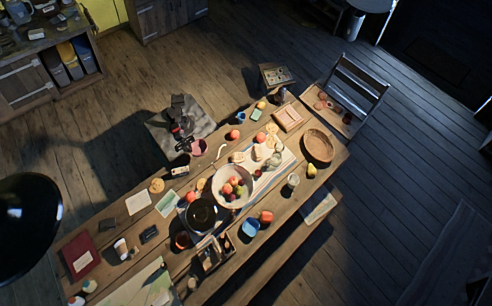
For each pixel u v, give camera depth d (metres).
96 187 2.825
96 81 3.687
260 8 4.799
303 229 2.271
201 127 2.683
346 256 2.508
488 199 2.861
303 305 2.271
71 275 1.786
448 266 2.462
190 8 4.280
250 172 2.275
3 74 2.884
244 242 1.949
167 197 2.126
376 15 4.192
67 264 1.823
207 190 2.165
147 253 1.887
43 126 3.237
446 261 2.487
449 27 4.644
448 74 3.958
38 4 3.091
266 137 2.477
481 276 2.249
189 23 4.492
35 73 3.099
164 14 4.026
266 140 2.457
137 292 1.744
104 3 3.957
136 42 4.178
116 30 4.311
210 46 4.181
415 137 3.312
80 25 3.163
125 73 3.794
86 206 2.705
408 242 2.592
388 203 2.818
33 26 3.123
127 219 2.017
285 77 3.302
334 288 2.352
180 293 1.750
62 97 3.485
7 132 3.169
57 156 3.015
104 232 1.956
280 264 2.109
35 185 0.991
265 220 1.994
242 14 4.681
